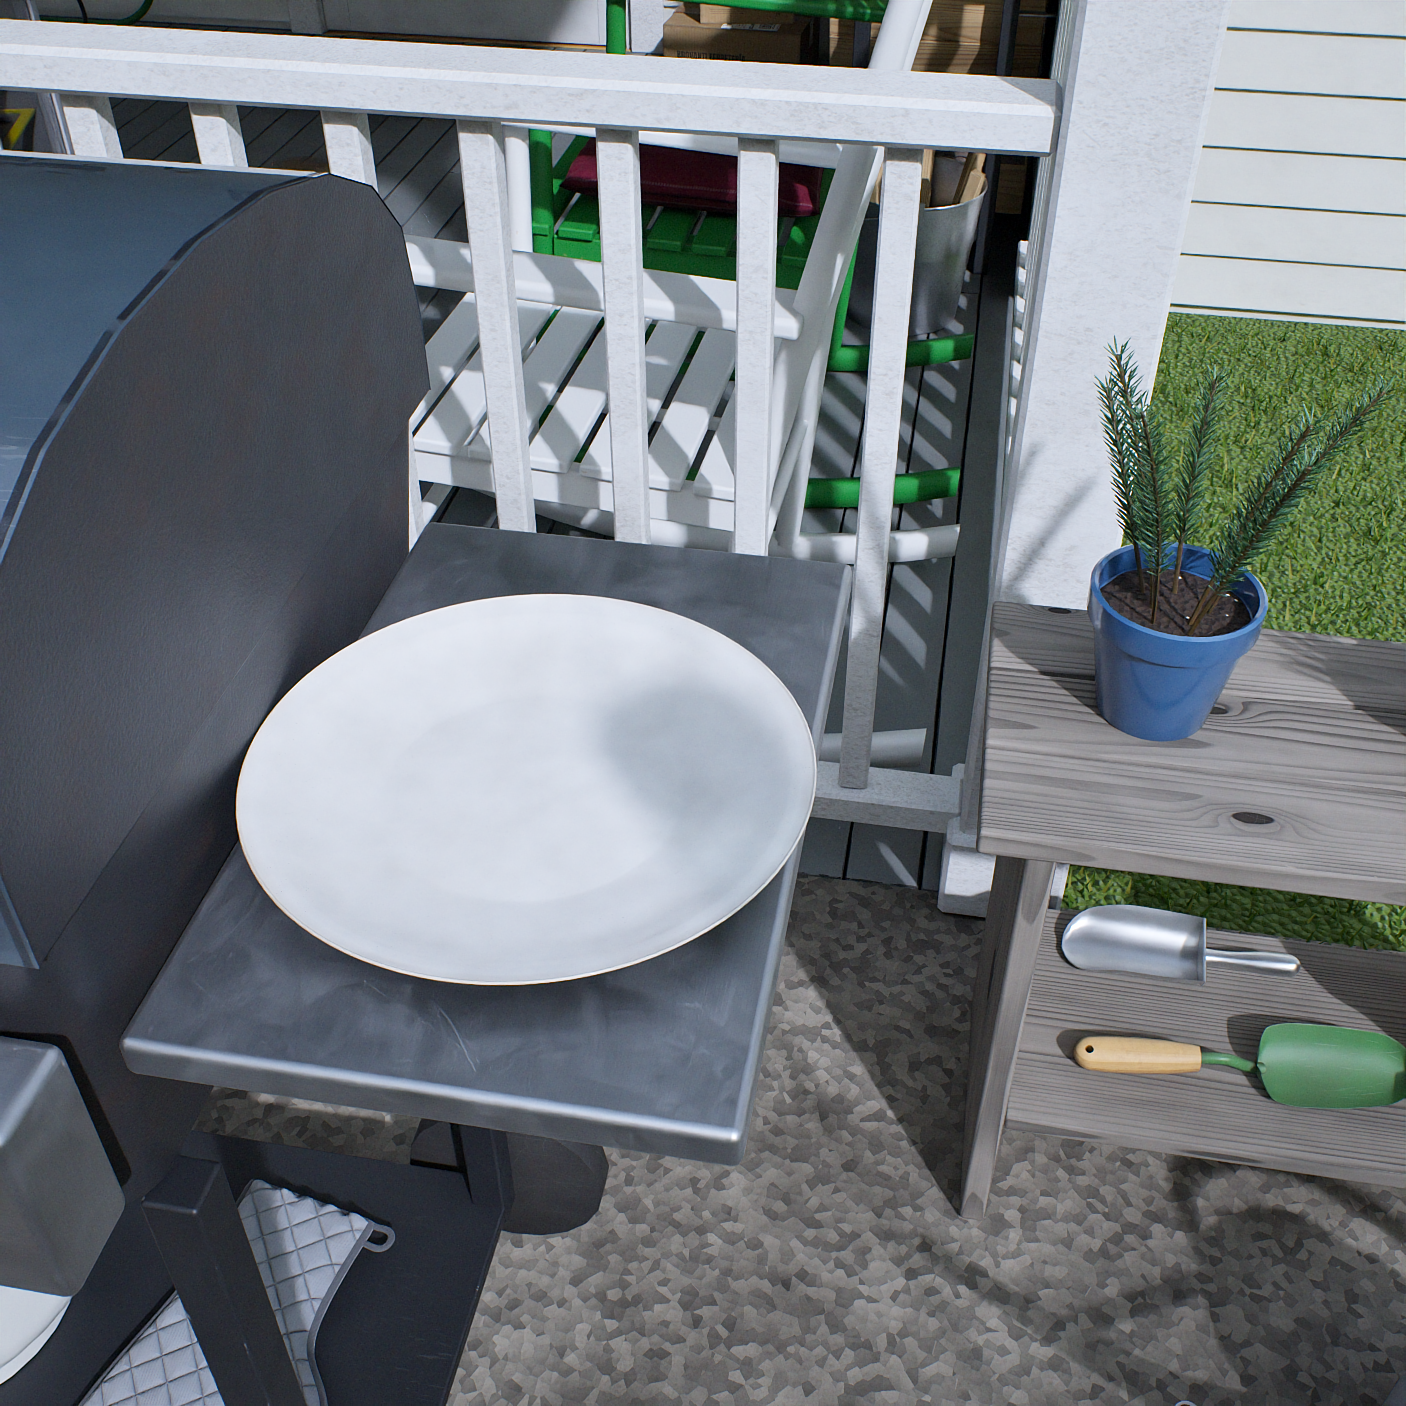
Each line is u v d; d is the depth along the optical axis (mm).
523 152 1986
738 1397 1319
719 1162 597
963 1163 1473
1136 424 1072
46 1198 584
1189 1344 1357
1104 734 1200
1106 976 1472
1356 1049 1376
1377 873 1083
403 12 4313
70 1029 612
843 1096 1561
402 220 3321
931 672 2099
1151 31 1140
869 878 1796
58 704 547
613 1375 1334
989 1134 1361
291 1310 1227
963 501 2440
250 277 655
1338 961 1487
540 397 1805
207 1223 730
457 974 617
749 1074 610
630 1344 1356
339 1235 1279
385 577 888
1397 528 2389
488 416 1499
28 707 528
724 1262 1418
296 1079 613
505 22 4281
